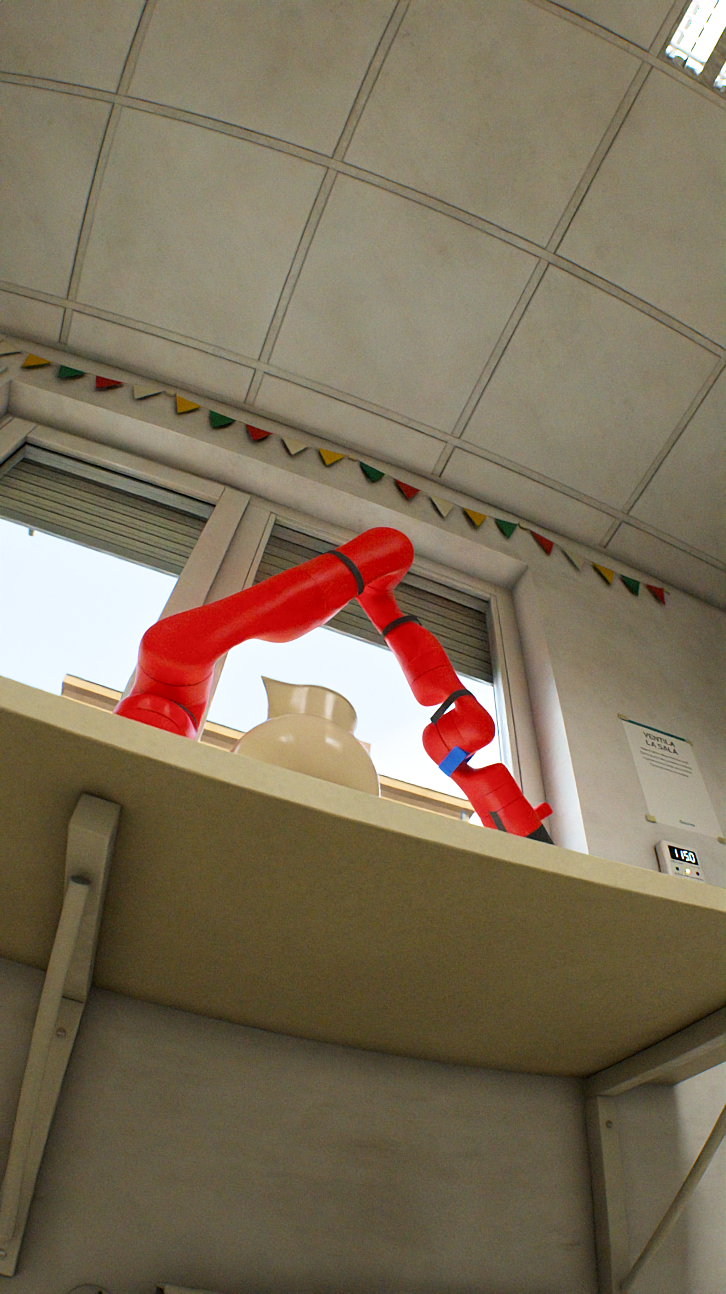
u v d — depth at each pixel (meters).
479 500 2.099
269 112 1.400
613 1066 0.796
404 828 0.474
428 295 1.702
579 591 1.912
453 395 1.885
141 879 0.535
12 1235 0.460
